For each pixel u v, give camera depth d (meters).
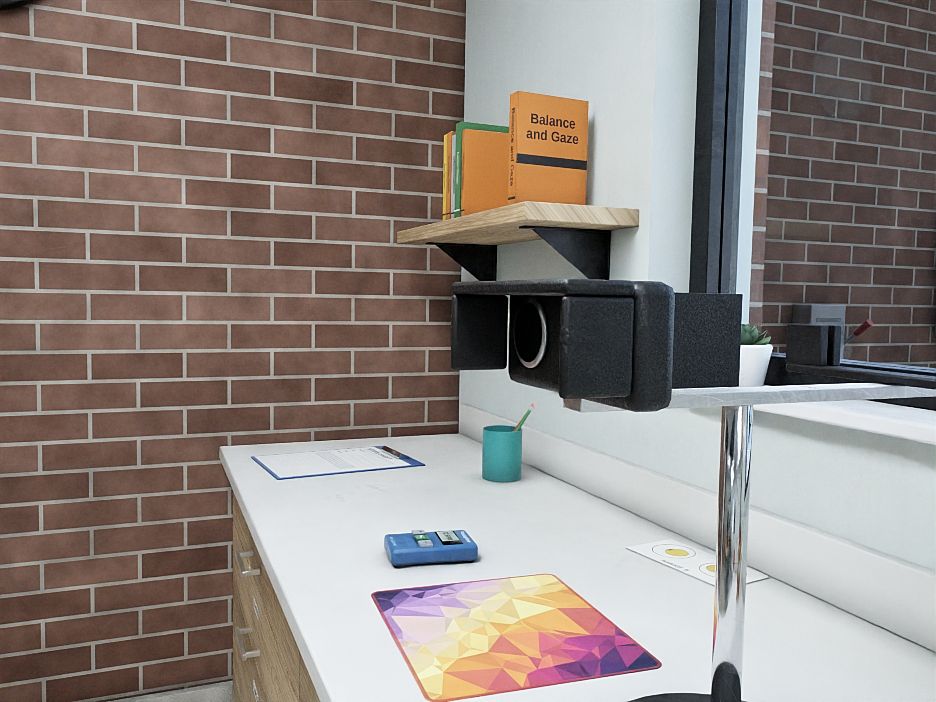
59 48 1.691
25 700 1.752
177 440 1.838
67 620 1.774
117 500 1.797
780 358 1.144
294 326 1.925
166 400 1.823
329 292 1.953
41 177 1.695
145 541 1.827
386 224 1.998
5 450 1.704
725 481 0.564
